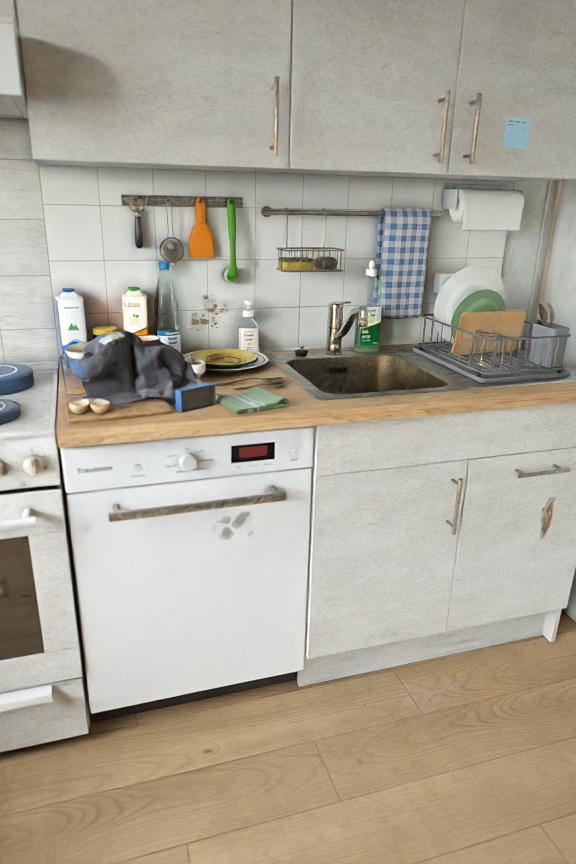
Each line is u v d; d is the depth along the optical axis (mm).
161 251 1866
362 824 1508
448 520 1789
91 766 1643
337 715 1823
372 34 1539
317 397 1604
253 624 1723
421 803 1564
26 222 1741
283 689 1914
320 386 2032
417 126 1650
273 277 2003
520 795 1591
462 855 1443
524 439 1776
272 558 1667
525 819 1530
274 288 2016
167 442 1462
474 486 1780
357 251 2057
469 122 1688
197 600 1642
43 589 1489
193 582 1619
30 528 1428
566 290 2179
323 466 1607
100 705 1664
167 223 1830
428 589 1863
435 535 1799
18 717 1594
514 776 1643
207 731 1758
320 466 1604
